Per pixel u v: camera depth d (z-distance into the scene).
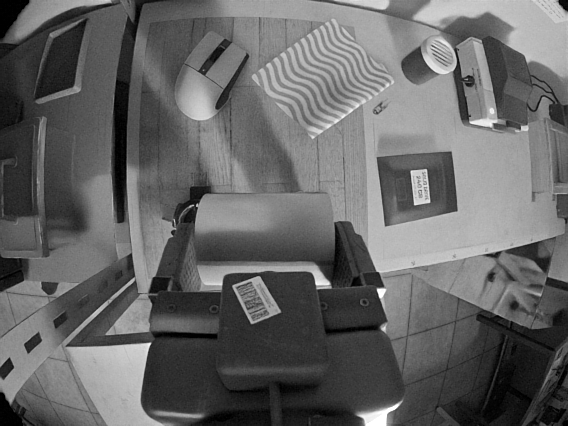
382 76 0.407
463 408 1.559
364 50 0.404
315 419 0.067
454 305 1.539
